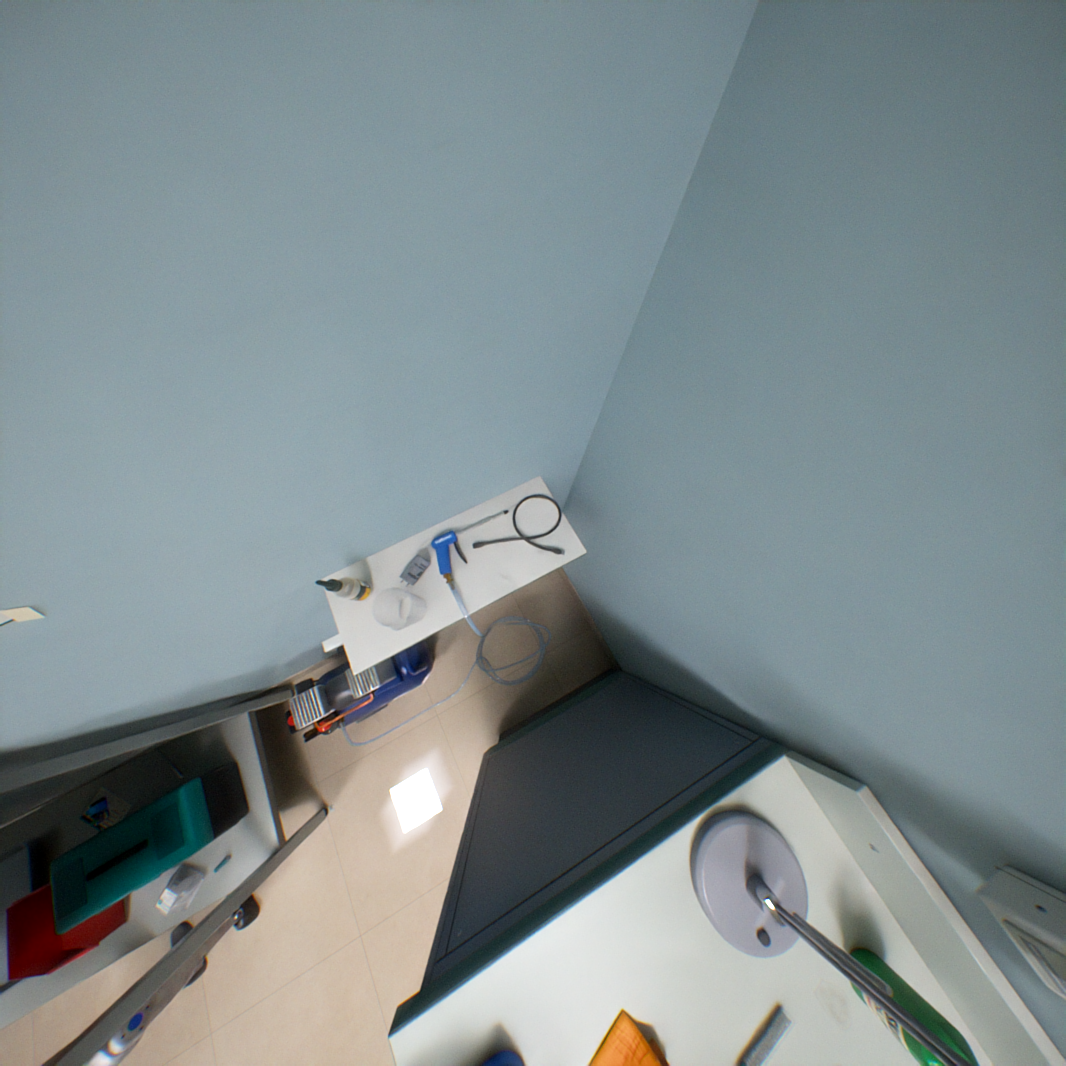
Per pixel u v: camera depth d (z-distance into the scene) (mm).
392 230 185
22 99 107
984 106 133
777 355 245
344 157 152
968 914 321
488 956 390
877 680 294
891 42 145
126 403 197
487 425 398
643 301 335
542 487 621
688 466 388
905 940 389
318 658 1165
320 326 211
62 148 118
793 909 383
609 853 446
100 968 858
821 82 167
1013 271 143
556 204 214
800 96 176
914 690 268
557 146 187
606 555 794
